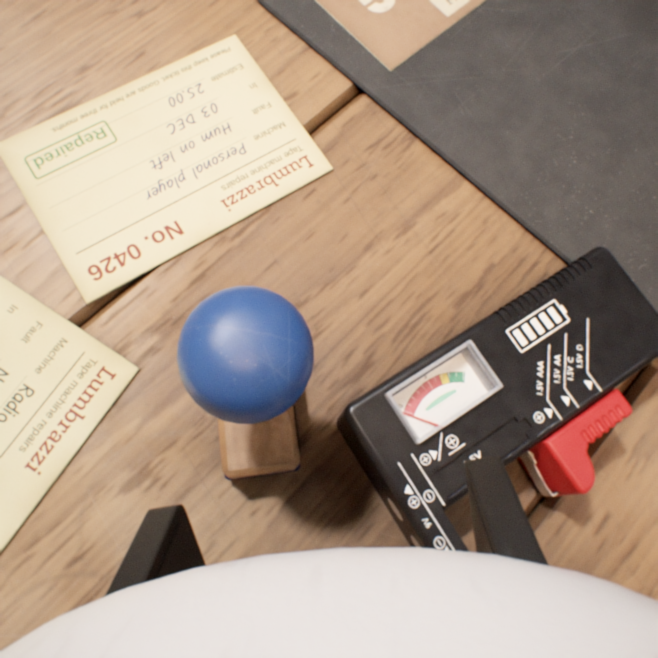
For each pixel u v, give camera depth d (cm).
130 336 19.1
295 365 12.3
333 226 21.0
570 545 18.4
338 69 22.9
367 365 19.6
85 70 22.0
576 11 24.8
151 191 20.6
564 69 23.8
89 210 20.2
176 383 18.8
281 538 17.7
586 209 21.9
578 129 23.0
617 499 19.0
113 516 17.4
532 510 19.1
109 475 17.8
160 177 20.8
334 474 18.4
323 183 21.5
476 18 24.2
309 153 21.7
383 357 19.7
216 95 22.1
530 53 23.9
